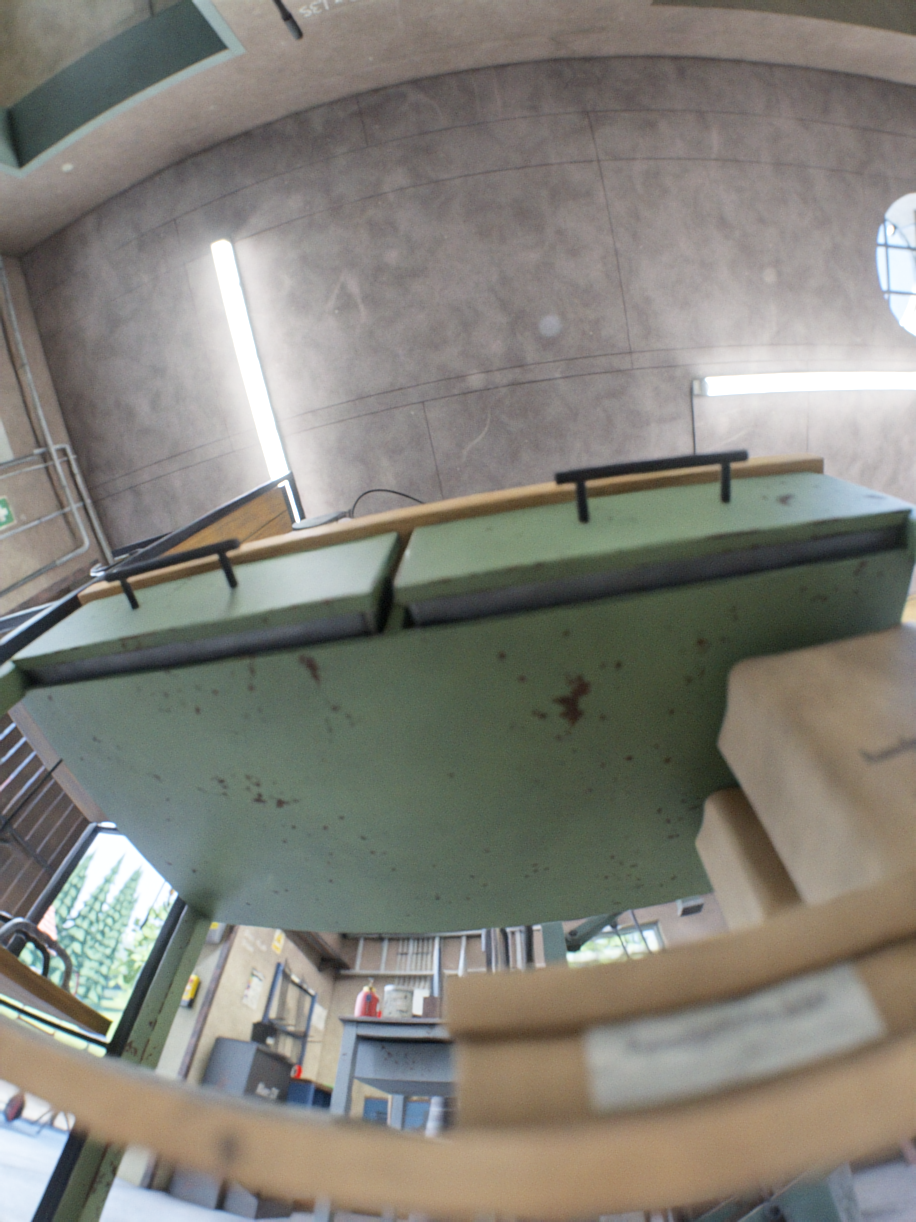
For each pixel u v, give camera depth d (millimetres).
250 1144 63
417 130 1412
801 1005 99
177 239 1605
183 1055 1835
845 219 1412
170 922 537
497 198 1556
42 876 2421
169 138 1241
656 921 3833
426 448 2084
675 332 1782
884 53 874
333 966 3789
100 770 404
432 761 366
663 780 375
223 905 521
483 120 1385
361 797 391
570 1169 55
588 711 339
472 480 2148
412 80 1295
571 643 312
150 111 1043
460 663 322
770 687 256
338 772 377
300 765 376
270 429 1974
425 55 1147
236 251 1654
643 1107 89
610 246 1628
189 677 338
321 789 389
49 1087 68
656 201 1511
